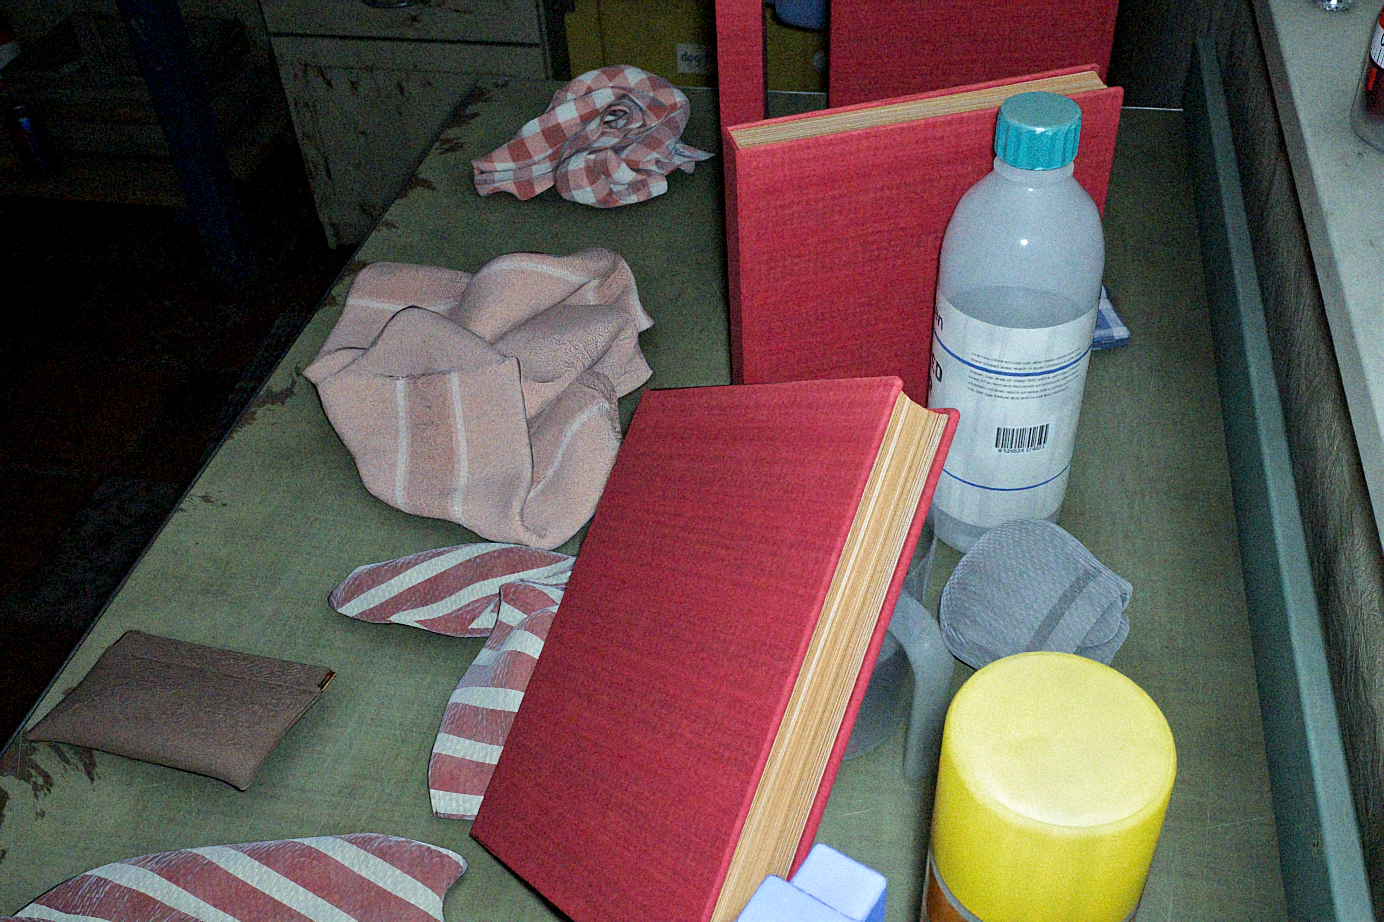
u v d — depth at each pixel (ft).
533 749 1.825
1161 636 2.156
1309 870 1.703
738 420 1.713
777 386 1.664
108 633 2.281
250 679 2.124
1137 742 1.082
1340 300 1.740
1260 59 2.914
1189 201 3.120
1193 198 3.128
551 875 1.644
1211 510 2.363
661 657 1.633
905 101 2.125
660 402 1.934
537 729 1.839
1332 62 2.189
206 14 9.286
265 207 9.170
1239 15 3.216
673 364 2.759
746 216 2.097
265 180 9.449
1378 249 1.786
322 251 8.710
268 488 2.537
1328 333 2.156
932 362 2.163
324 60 7.742
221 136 8.477
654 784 1.529
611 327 2.635
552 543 2.357
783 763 1.400
